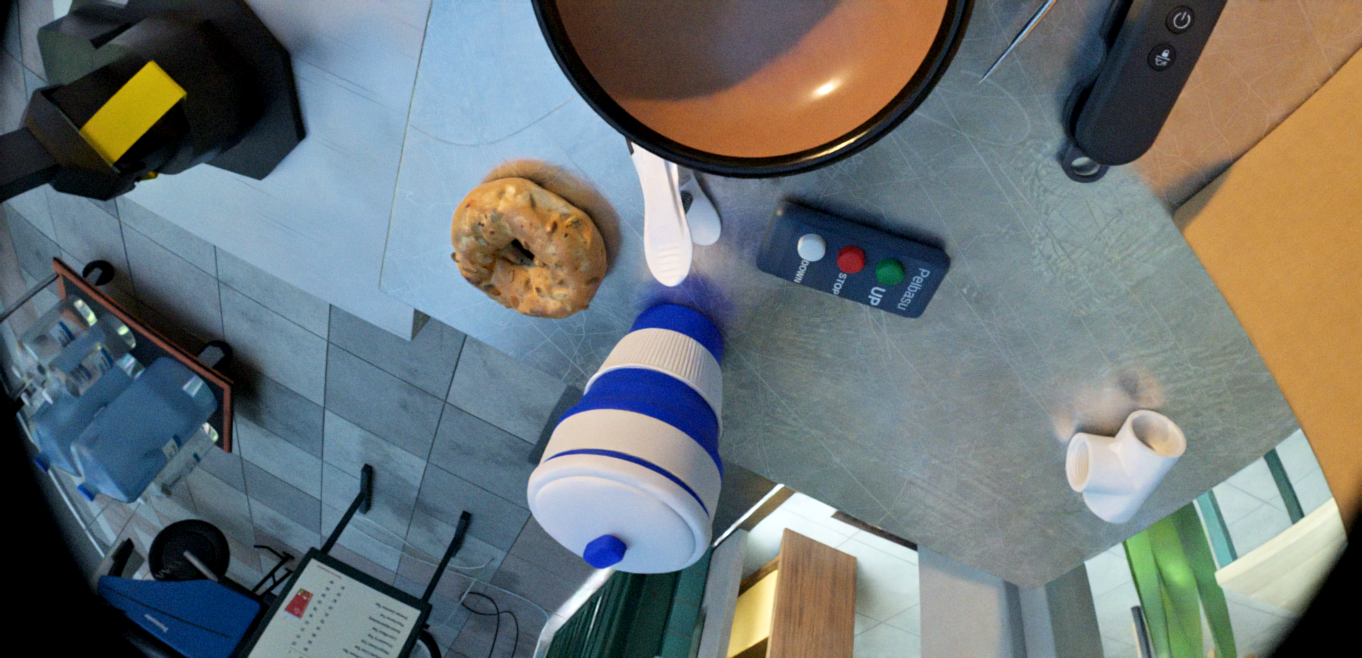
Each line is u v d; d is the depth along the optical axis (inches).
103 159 16.26
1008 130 10.50
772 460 16.63
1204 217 9.81
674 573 74.50
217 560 114.05
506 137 12.70
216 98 19.13
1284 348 7.39
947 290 12.52
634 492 9.97
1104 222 11.01
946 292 12.55
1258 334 7.85
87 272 72.02
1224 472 13.74
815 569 69.55
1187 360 12.23
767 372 14.84
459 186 13.67
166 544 111.29
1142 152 9.41
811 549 71.30
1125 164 10.35
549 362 16.30
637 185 12.68
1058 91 9.96
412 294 15.99
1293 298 7.62
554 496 10.40
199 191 24.83
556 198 13.03
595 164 12.61
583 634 85.93
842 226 11.75
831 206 12.02
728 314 14.09
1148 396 12.94
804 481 16.86
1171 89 8.80
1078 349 12.65
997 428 14.34
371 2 18.36
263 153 22.26
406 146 13.37
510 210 12.41
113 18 20.33
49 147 14.79
